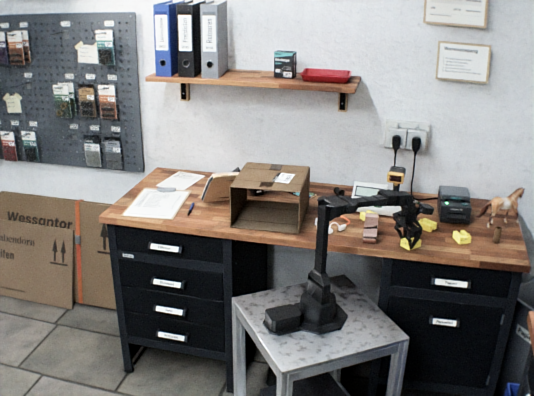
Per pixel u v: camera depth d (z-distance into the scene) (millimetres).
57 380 2846
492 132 2679
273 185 2429
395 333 2106
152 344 2814
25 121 3258
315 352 2014
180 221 2543
